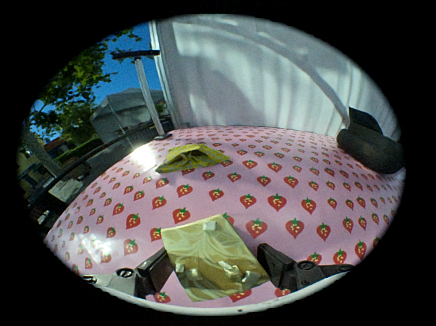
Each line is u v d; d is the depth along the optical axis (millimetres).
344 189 83
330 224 54
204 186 145
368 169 86
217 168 178
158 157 243
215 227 61
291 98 256
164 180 165
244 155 205
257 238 71
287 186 122
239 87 296
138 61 124
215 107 401
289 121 340
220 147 248
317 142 234
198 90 346
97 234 64
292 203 97
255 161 183
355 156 122
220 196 127
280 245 57
